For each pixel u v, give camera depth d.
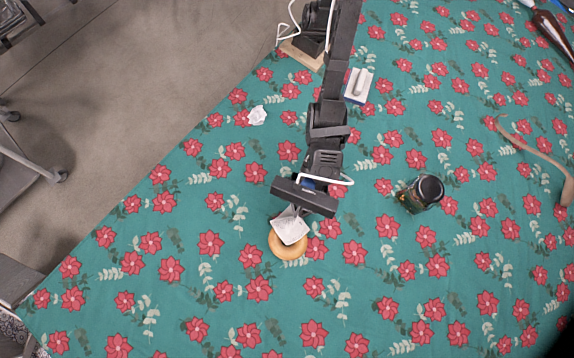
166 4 2.009
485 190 0.803
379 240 0.755
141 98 1.728
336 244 0.752
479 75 0.952
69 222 1.455
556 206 0.780
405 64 0.965
